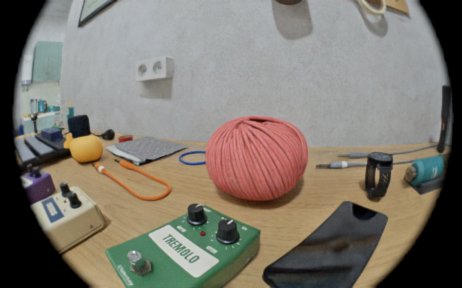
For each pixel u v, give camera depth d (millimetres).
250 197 193
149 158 349
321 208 186
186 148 453
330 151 386
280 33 427
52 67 1637
